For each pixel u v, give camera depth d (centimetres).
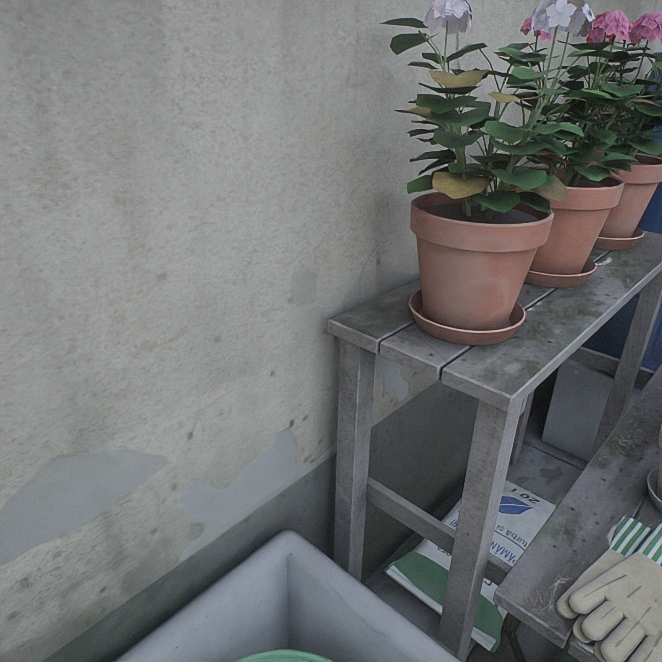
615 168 82.2
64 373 52.6
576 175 85.5
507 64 96.1
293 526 93.0
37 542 56.4
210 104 54.9
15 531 54.1
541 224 63.2
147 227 54.2
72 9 43.1
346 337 75.8
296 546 83.2
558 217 83.5
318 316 79.3
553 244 86.3
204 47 52.5
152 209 53.9
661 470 84.6
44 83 43.3
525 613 69.5
